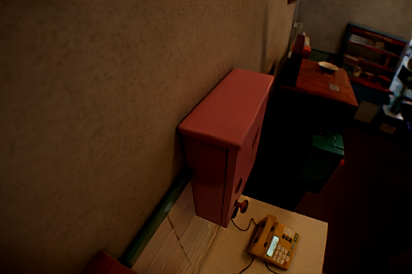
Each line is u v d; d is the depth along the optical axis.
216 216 0.436
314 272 0.718
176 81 0.242
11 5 0.063
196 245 0.607
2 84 0.074
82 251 0.163
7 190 0.089
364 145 2.564
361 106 2.637
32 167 0.104
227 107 0.307
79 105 0.128
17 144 0.091
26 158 0.099
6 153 0.086
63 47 0.101
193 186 0.386
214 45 0.308
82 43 0.113
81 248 0.161
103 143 0.162
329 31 2.531
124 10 0.133
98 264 0.174
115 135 0.174
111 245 0.207
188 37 0.232
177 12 0.194
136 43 0.160
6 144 0.085
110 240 0.203
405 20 1.833
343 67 2.580
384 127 2.632
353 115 2.792
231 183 0.321
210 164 0.311
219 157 0.290
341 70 1.046
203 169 0.330
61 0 0.087
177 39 0.213
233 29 0.363
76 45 0.109
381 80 2.421
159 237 0.314
